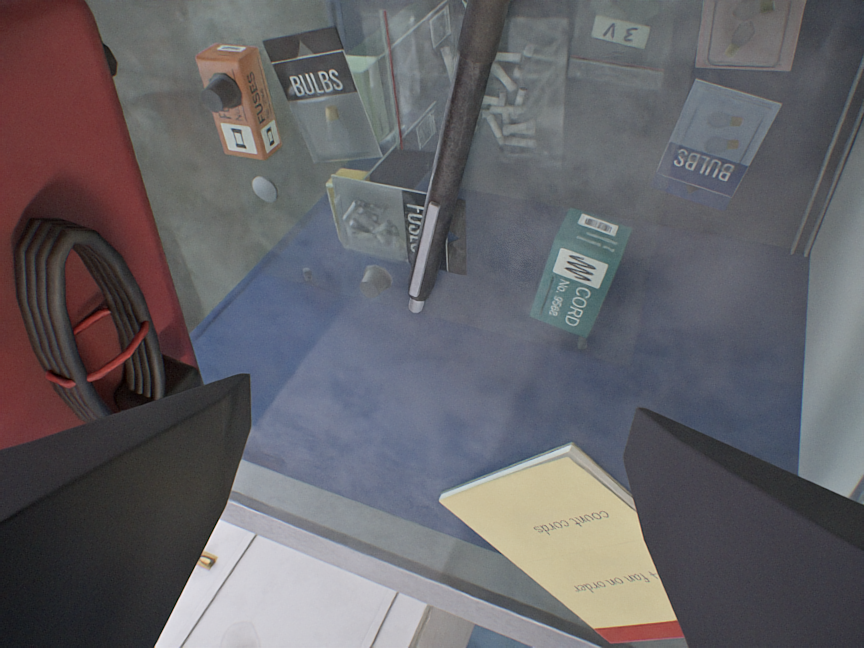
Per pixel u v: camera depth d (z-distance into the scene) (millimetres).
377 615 1423
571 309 468
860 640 60
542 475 280
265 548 1555
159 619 82
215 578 1508
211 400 89
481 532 332
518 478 290
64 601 61
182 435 80
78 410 248
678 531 90
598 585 319
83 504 62
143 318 248
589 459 269
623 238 443
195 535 89
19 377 230
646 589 305
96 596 67
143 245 266
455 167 196
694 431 96
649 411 105
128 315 250
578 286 453
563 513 293
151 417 80
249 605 1459
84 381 230
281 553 1543
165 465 77
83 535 63
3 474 60
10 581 53
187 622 1439
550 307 475
